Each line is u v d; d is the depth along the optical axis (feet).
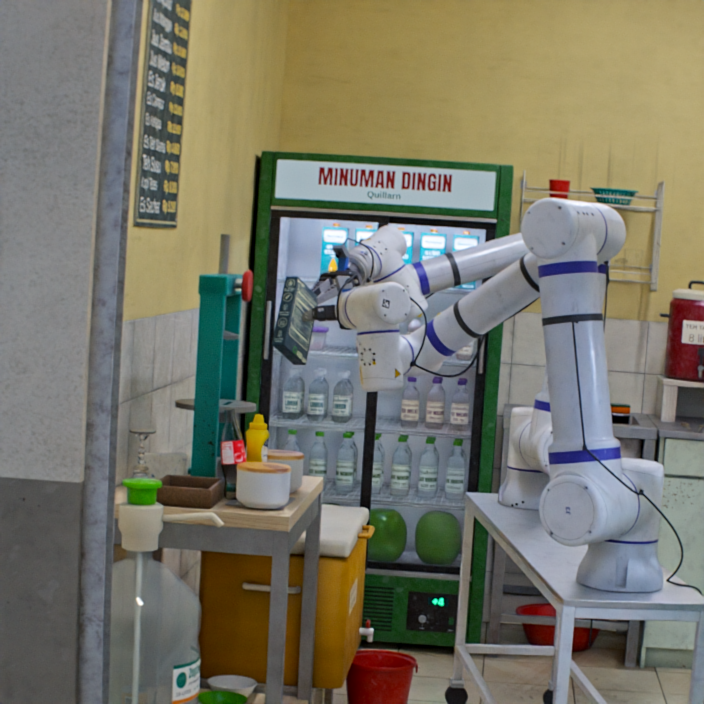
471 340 12.952
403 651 19.240
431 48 20.052
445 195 18.453
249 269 18.853
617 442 11.828
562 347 11.727
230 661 14.676
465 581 16.787
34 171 9.665
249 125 17.976
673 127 20.044
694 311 19.515
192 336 15.757
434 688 17.698
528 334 20.501
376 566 19.228
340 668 14.673
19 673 10.114
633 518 12.009
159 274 14.029
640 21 19.874
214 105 15.821
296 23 20.085
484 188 18.420
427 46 20.050
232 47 16.482
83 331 9.789
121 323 10.071
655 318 20.394
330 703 16.567
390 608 19.160
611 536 11.937
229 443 12.620
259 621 14.610
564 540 11.759
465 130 20.178
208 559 14.555
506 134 20.161
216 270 16.747
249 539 12.251
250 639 14.638
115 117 9.677
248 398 18.893
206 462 13.144
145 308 13.596
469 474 19.022
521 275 12.472
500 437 20.701
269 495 12.317
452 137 20.199
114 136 9.694
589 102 20.053
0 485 9.949
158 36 12.997
